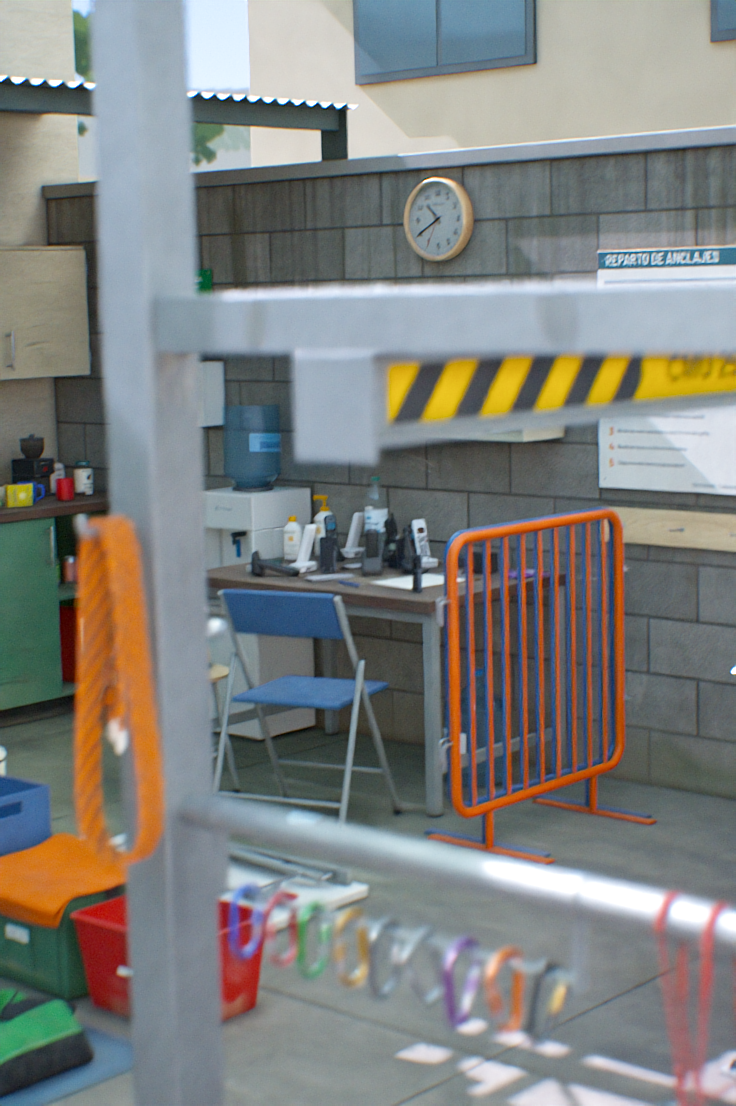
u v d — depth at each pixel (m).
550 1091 4.279
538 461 7.060
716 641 6.640
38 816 5.322
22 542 7.999
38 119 8.679
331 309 2.524
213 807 2.813
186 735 2.860
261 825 2.748
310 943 5.295
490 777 6.115
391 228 7.402
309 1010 4.800
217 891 2.842
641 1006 4.771
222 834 2.840
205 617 2.872
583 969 2.423
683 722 6.768
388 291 2.457
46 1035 4.413
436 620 6.455
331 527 7.410
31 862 5.180
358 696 6.214
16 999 4.676
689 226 6.527
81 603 2.795
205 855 2.906
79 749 2.832
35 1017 4.487
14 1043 4.346
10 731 8.002
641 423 6.720
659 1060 4.436
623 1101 4.217
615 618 6.574
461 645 7.403
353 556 7.491
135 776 2.878
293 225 7.741
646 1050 4.496
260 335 2.614
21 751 7.641
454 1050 4.524
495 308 2.345
